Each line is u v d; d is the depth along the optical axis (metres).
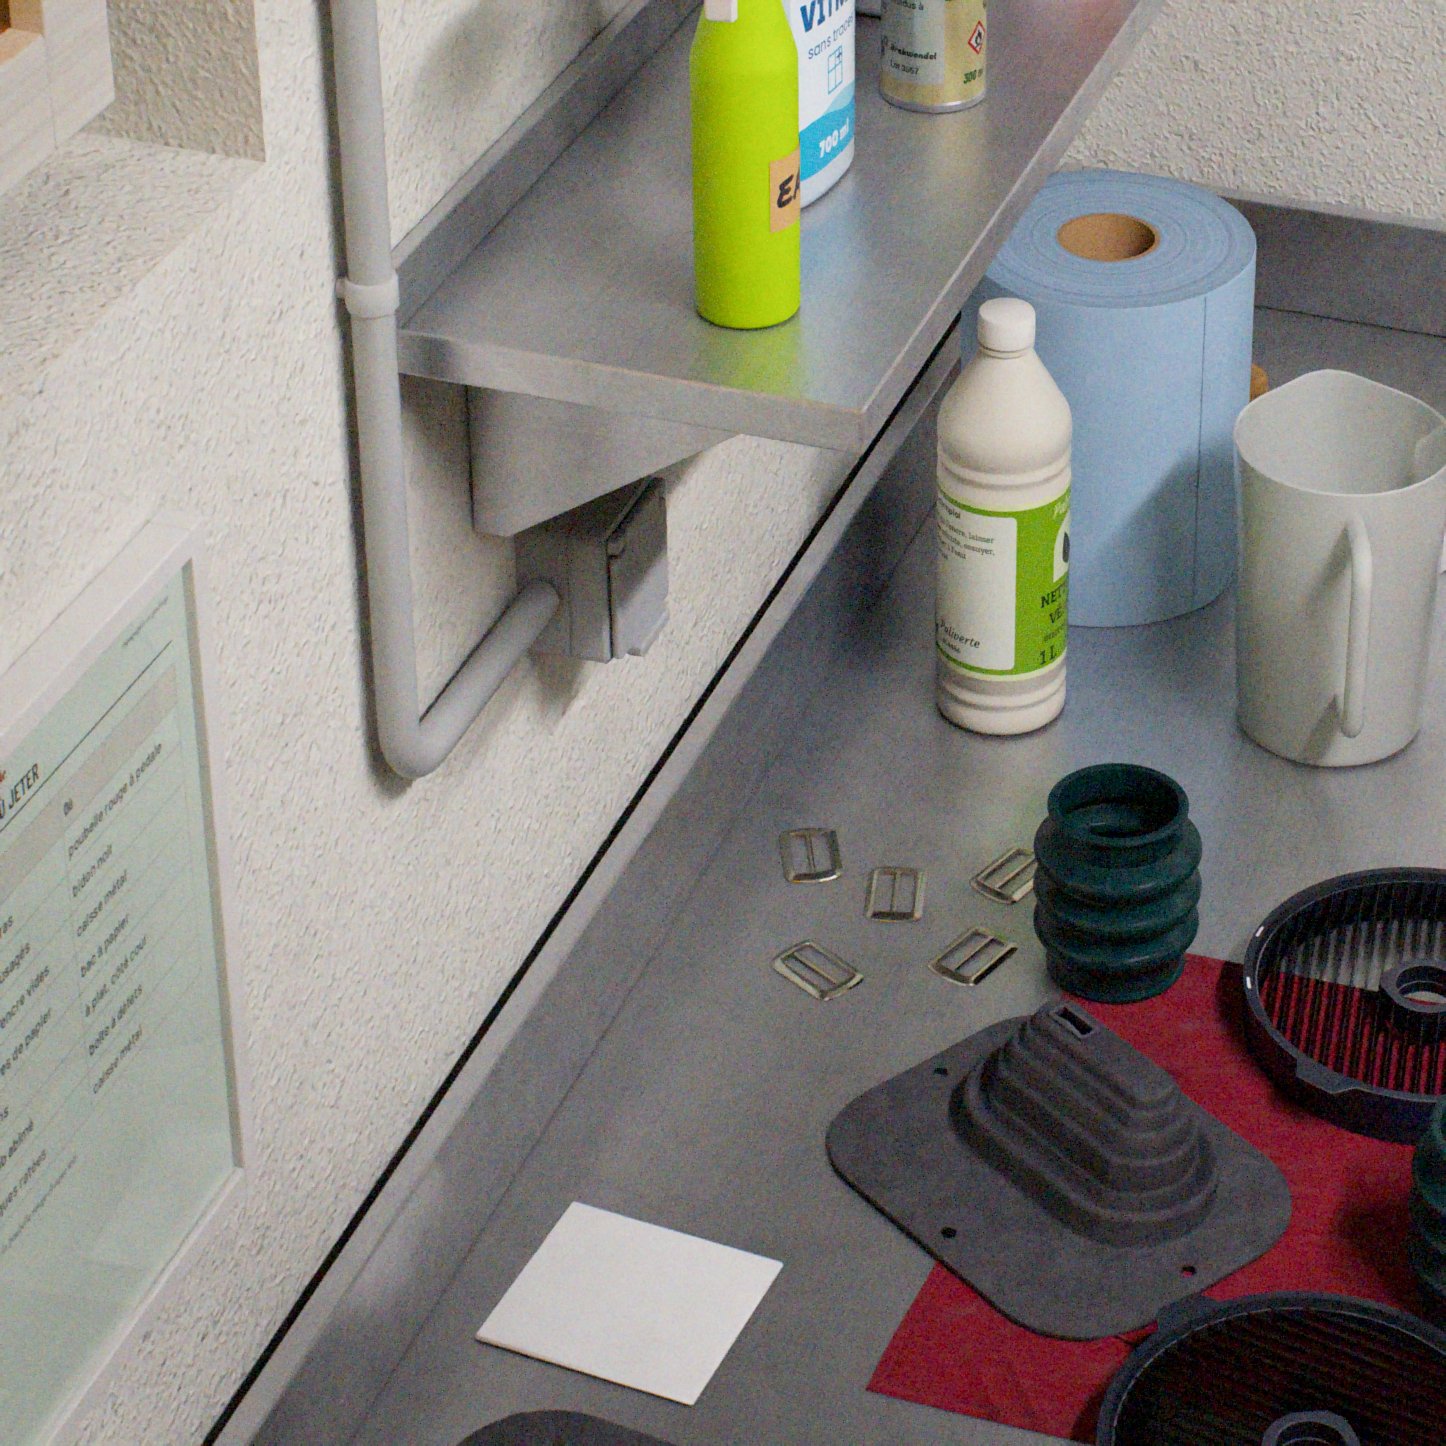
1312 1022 2.240
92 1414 1.737
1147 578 2.575
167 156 1.727
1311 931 2.301
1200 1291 2.045
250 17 1.696
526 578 2.076
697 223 1.858
